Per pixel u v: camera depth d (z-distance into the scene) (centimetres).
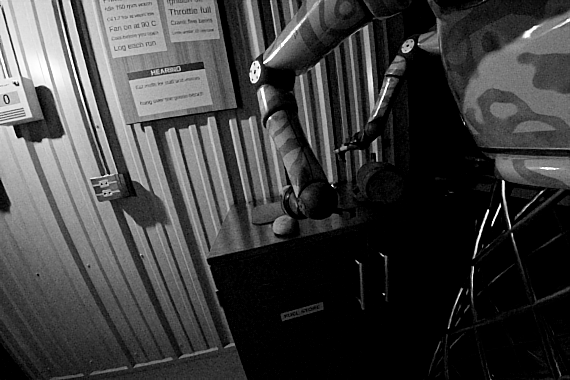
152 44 64.7
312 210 22.7
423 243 49.7
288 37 20.5
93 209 74.5
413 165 84.6
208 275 90.1
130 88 66.4
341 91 83.1
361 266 42.6
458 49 18.1
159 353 93.5
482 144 20.8
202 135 77.3
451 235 51.1
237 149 80.3
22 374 83.1
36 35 59.0
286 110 25.7
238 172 82.9
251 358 47.3
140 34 63.4
